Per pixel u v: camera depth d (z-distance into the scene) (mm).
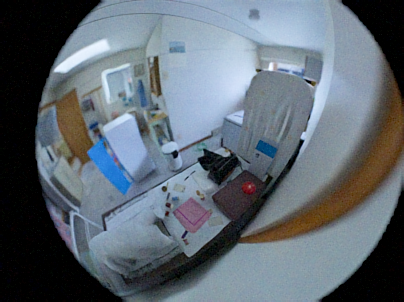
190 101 1665
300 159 357
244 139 920
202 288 85
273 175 802
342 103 87
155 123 1456
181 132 1838
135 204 467
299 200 122
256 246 190
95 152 616
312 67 983
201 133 2211
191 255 303
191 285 122
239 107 2723
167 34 783
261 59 2281
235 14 703
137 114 2303
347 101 69
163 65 1044
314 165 147
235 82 2162
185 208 516
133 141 1149
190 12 612
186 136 1963
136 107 2194
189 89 1535
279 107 593
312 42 794
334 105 130
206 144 2253
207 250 735
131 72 1608
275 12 466
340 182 57
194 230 419
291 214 123
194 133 2074
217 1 425
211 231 425
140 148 1285
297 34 793
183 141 1965
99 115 1392
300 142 864
